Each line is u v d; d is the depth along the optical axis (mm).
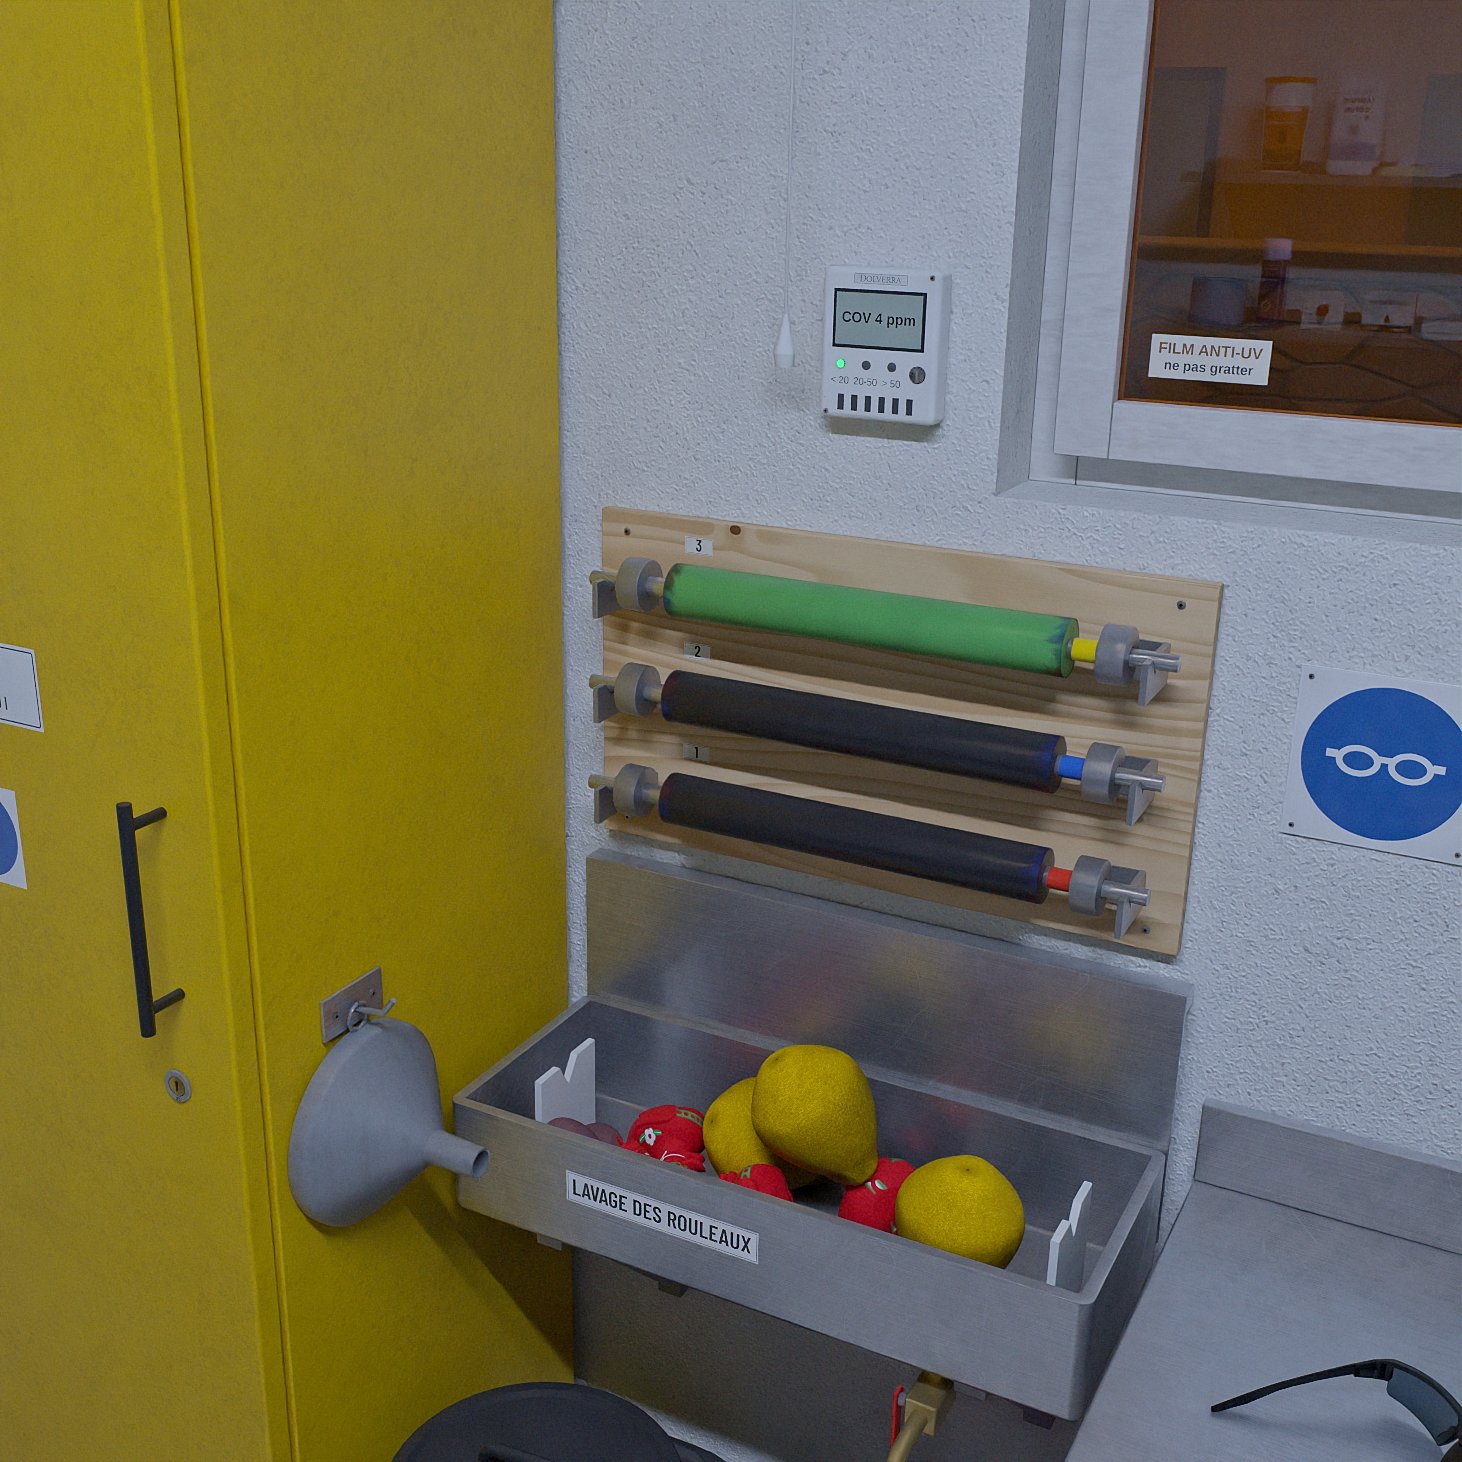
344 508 1375
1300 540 1361
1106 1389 1272
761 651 1606
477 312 1489
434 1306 1704
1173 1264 1417
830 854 1553
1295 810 1423
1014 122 1373
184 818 1317
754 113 1475
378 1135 1463
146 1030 1346
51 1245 1571
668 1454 1600
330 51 1273
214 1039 1377
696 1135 1670
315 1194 1456
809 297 1500
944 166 1410
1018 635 1404
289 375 1292
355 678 1424
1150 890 1440
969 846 1490
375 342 1374
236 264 1224
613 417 1630
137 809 1340
